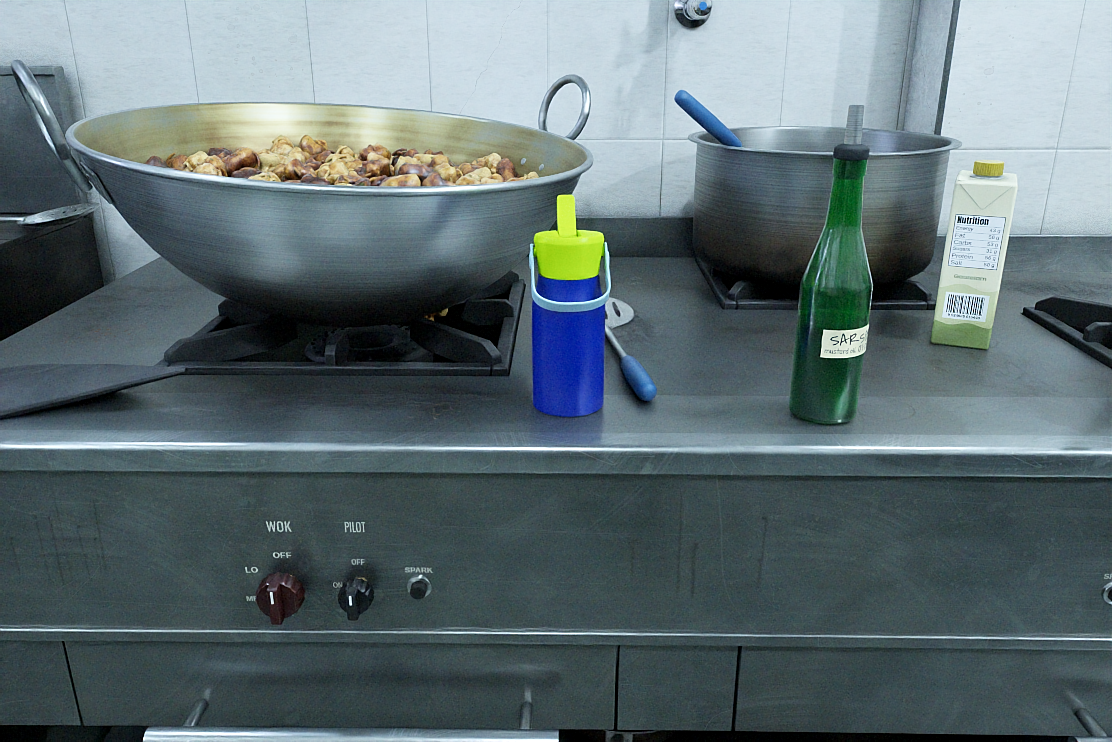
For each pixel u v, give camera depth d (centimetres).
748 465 84.3
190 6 150.3
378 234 89.8
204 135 127.9
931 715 96.8
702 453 83.9
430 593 91.2
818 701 96.4
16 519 88.8
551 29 150.7
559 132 156.5
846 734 138.0
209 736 91.8
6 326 136.8
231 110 131.3
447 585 90.8
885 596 90.5
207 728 92.6
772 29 150.2
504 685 96.3
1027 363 105.2
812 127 148.8
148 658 95.7
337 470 85.1
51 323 120.1
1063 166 142.7
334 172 117.0
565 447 84.2
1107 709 96.1
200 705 96.6
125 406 93.1
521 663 95.2
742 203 123.9
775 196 120.5
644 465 84.4
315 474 86.6
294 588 88.2
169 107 123.7
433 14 150.2
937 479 85.8
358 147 139.6
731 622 91.8
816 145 149.5
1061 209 145.1
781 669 95.0
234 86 154.7
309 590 91.2
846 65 152.0
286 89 154.7
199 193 86.7
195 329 117.6
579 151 118.8
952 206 105.9
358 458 84.6
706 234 131.7
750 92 153.7
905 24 149.6
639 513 87.6
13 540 89.7
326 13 150.4
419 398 95.1
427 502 87.5
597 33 150.8
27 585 91.5
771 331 116.7
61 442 85.0
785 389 97.5
